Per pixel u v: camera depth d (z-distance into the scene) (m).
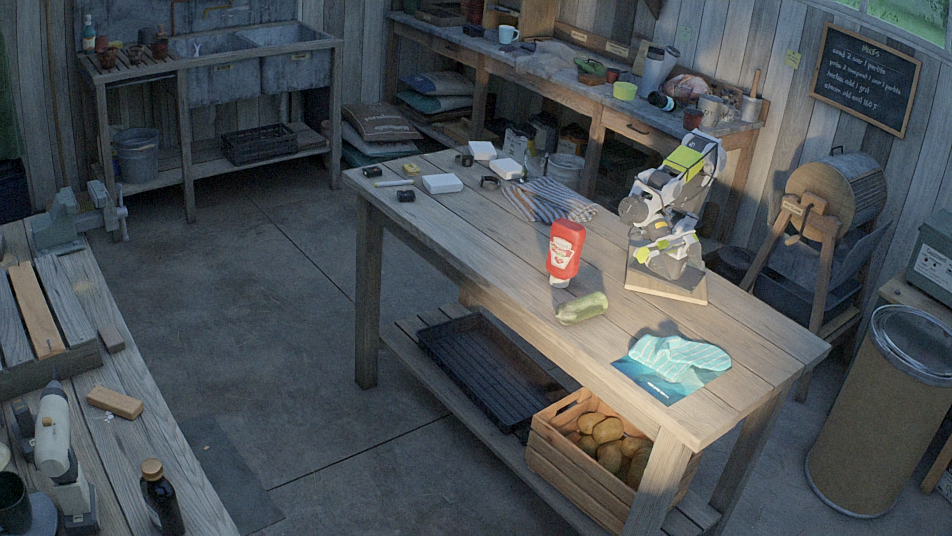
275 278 3.218
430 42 4.102
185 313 2.926
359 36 4.336
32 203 3.518
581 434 2.214
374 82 4.574
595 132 3.276
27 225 1.728
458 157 2.394
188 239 3.440
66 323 1.289
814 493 2.342
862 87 2.721
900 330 2.104
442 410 2.591
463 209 2.095
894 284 2.442
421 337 2.486
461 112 4.588
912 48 2.464
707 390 1.484
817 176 2.527
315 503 2.165
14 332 1.243
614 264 1.904
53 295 1.361
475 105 3.923
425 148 4.676
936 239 2.291
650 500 1.547
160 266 3.211
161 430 1.184
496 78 4.660
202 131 4.002
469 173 2.319
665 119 2.969
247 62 3.392
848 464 2.197
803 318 2.736
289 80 3.587
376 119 4.174
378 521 2.132
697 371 1.536
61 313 1.314
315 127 4.240
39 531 0.939
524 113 4.539
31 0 2.975
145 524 1.008
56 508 0.980
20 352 1.197
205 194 3.864
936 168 2.539
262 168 4.208
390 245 3.563
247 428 2.408
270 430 2.414
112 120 3.616
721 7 3.193
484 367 2.468
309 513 2.129
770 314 1.764
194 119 3.933
